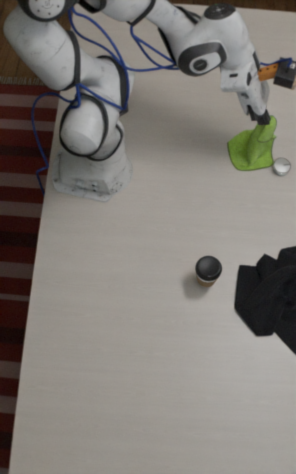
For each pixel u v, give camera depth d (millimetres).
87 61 1370
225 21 1360
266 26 1984
